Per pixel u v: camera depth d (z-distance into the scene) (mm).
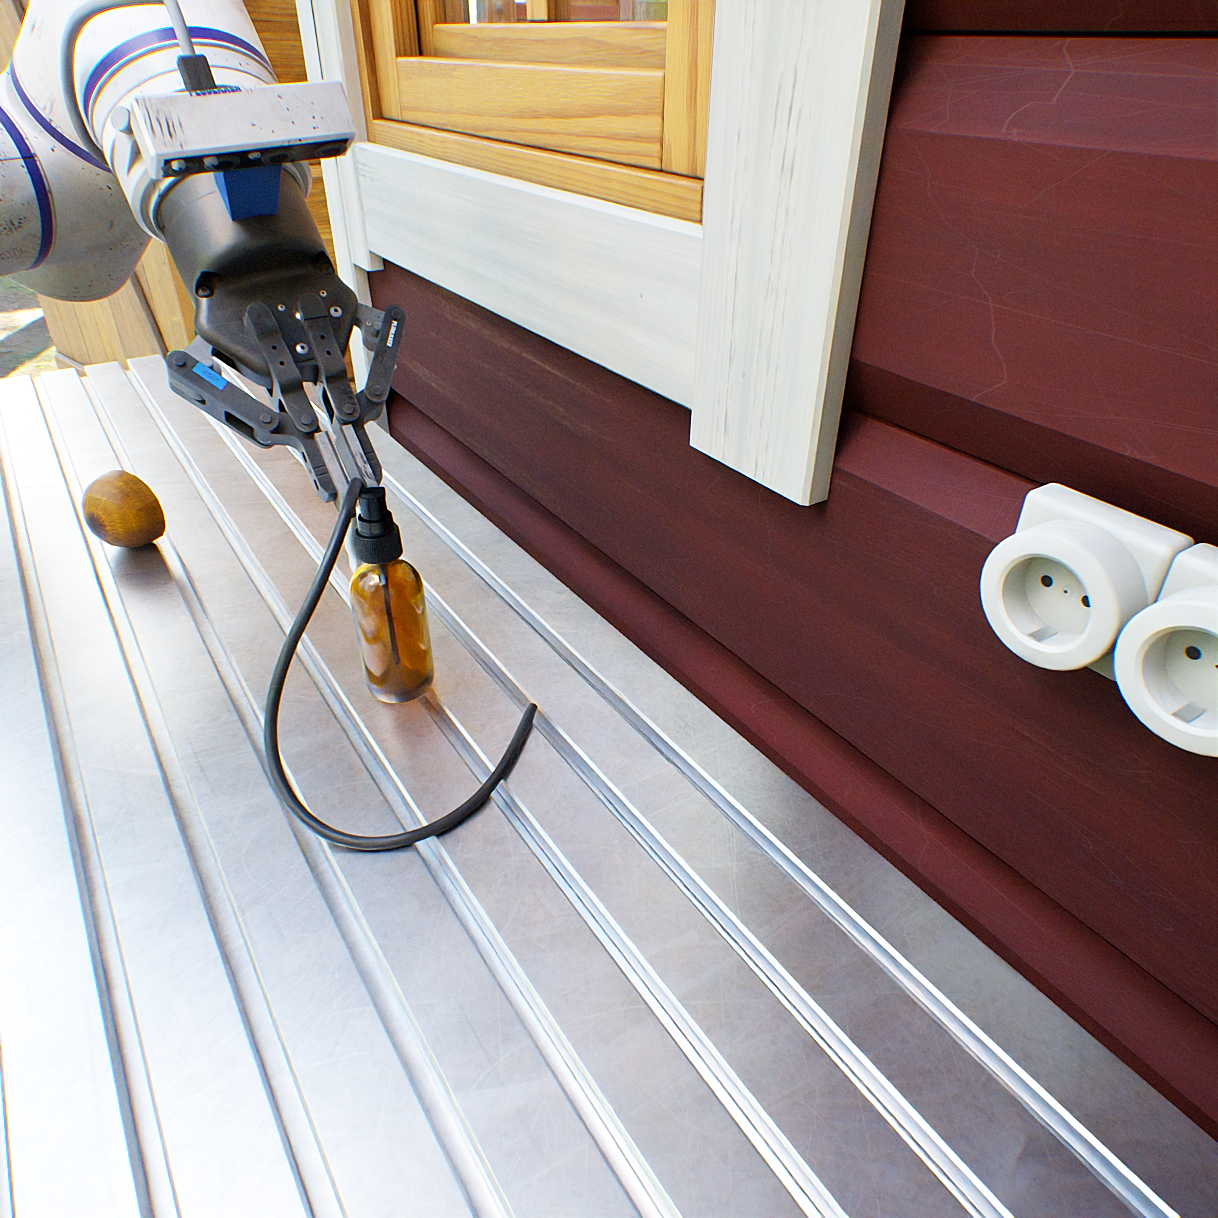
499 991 341
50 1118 301
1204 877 392
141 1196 282
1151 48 334
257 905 374
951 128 390
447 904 375
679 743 459
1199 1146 293
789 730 642
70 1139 295
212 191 429
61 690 498
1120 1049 461
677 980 345
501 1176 286
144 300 1958
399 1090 309
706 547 642
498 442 899
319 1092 308
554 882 384
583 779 439
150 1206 287
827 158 425
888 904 375
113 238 546
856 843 403
